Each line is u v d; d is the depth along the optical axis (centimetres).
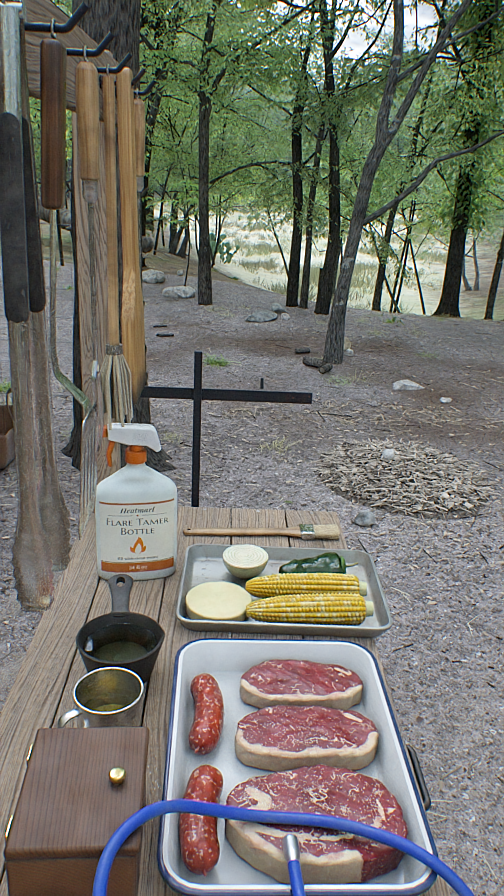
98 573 121.1
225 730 89.7
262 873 71.7
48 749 73.9
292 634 108.8
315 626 107.1
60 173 63.1
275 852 70.0
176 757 80.3
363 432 455.8
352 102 641.5
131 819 65.0
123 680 89.7
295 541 136.7
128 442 113.5
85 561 126.3
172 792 75.2
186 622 106.8
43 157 62.4
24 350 53.1
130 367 106.8
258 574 121.8
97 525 117.6
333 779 78.6
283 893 65.2
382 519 341.5
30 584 59.7
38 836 64.4
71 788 69.4
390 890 65.9
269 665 97.5
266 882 70.8
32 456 55.7
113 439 112.9
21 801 67.8
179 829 73.5
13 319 52.4
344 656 100.2
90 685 88.7
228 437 435.8
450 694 227.2
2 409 413.8
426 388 557.4
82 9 59.2
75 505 340.0
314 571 121.0
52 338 68.8
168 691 96.1
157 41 783.9
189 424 454.4
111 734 76.2
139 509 116.0
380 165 799.9
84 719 83.4
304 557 129.0
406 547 316.8
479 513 352.7
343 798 76.0
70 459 392.1
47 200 63.6
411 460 382.1
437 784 193.6
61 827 65.3
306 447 426.1
